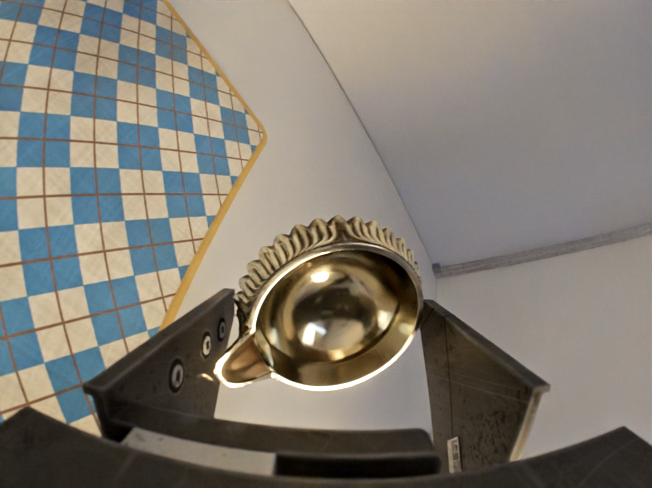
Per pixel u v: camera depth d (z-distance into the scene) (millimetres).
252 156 240
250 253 225
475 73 393
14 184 89
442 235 670
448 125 472
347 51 409
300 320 126
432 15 343
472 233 647
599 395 398
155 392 53
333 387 113
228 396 179
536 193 529
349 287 129
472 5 317
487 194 560
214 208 197
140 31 154
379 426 348
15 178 90
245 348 96
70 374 99
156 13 165
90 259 120
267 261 93
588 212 526
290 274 117
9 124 85
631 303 451
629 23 242
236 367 95
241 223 222
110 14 132
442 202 599
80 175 120
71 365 101
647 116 334
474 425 65
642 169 410
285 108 303
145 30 157
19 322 84
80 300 112
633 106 335
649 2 198
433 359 100
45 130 103
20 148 91
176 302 160
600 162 436
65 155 113
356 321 130
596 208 512
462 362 78
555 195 520
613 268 516
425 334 111
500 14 315
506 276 662
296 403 232
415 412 470
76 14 111
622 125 368
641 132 360
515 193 542
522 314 587
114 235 134
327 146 370
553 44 321
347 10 360
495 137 466
